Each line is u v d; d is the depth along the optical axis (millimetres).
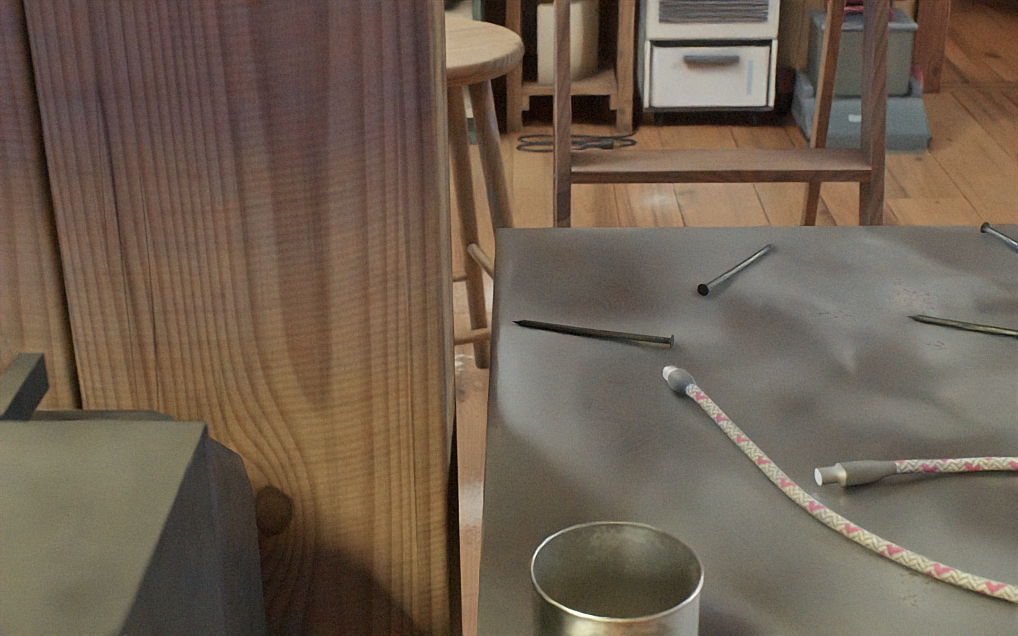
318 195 695
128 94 676
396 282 713
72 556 379
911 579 659
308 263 710
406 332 724
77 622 353
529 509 715
